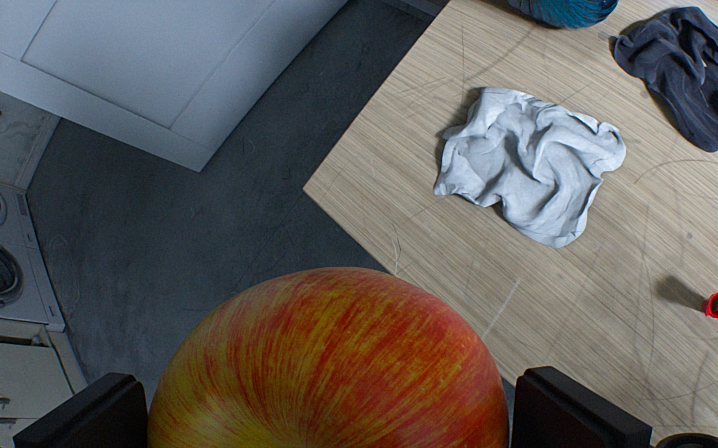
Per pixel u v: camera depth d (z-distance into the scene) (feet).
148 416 0.255
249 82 5.119
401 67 1.240
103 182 6.707
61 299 6.743
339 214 1.225
